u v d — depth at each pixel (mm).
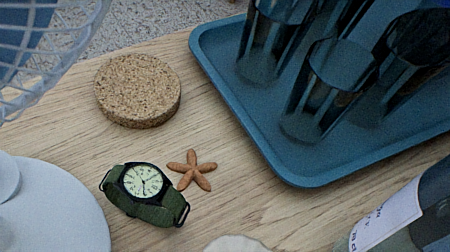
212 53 472
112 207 392
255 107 445
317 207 405
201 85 457
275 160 397
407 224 270
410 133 439
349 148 431
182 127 433
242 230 390
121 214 389
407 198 272
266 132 432
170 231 385
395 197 292
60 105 435
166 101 423
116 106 416
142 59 444
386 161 433
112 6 1719
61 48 1604
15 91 439
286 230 393
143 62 442
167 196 343
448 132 454
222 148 426
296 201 406
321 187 414
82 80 450
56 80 217
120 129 428
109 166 409
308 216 400
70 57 225
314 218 400
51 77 235
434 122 448
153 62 443
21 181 365
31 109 431
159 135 427
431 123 448
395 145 415
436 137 450
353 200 411
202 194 403
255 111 442
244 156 423
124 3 1731
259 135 408
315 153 425
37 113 429
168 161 416
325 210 404
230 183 410
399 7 522
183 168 406
